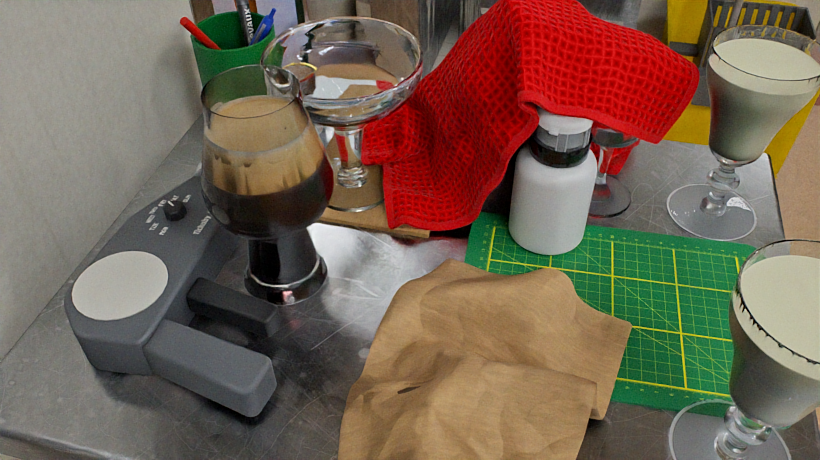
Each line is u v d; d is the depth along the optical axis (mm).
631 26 2218
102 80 631
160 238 564
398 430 436
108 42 630
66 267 624
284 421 492
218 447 478
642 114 548
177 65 746
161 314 510
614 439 478
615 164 673
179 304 531
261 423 491
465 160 614
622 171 682
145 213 586
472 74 564
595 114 525
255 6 2333
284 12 2858
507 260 595
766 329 356
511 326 516
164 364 493
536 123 530
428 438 419
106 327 500
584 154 541
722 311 553
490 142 564
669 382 507
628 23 2232
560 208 559
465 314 528
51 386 515
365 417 469
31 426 492
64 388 514
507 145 549
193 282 547
